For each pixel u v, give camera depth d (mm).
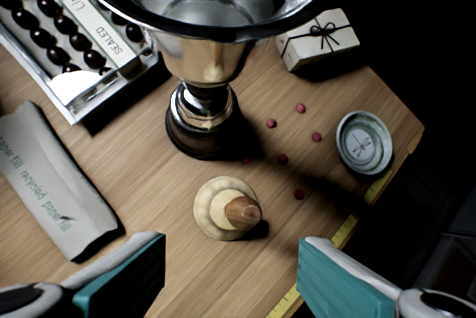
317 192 334
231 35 74
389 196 1362
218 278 294
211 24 171
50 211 259
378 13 1538
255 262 305
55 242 255
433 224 1389
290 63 338
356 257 1268
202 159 315
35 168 265
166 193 300
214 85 146
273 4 130
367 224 1310
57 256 266
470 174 1502
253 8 149
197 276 290
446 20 1300
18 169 260
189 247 295
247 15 155
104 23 267
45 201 261
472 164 1518
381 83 385
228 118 254
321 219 329
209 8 161
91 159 291
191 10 159
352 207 340
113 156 296
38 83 264
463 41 1154
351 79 375
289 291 305
